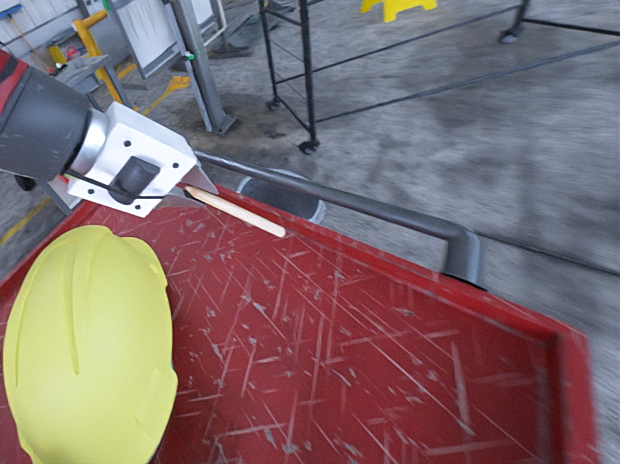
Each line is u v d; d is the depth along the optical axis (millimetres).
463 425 197
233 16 3878
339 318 273
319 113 1492
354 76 1620
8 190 2404
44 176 178
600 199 741
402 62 1538
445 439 196
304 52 1008
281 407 242
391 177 1035
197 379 282
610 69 1010
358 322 265
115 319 247
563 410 174
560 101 995
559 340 195
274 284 323
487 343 222
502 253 737
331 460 209
